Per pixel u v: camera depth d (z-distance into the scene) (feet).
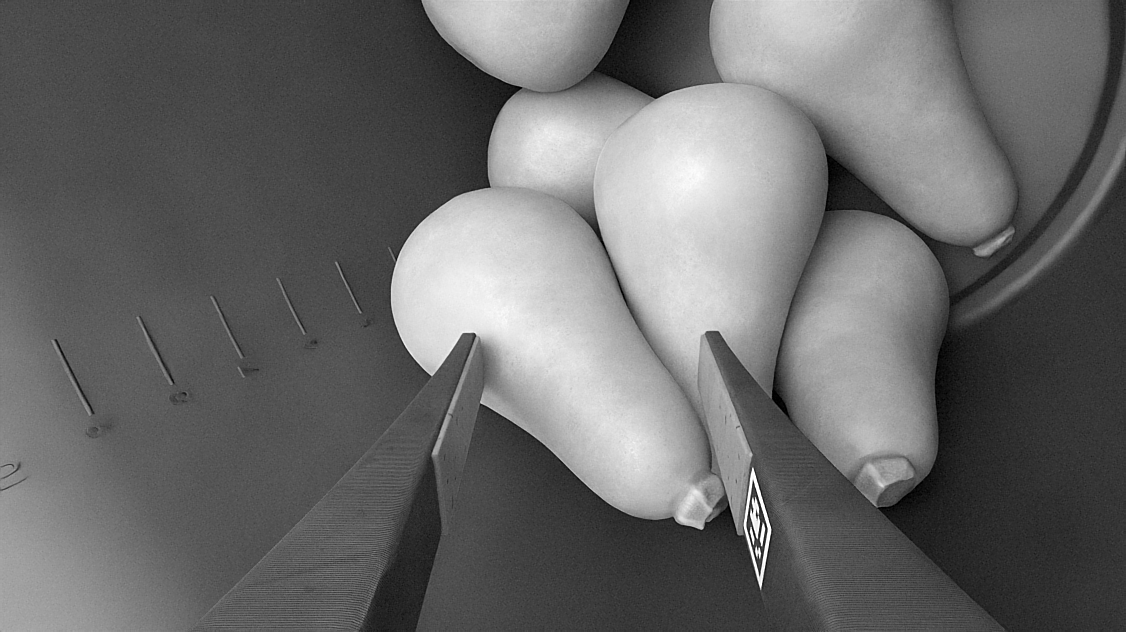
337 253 0.723
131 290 0.573
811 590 0.304
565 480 0.707
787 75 0.628
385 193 0.781
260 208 0.666
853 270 0.661
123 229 0.574
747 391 0.467
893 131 0.645
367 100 0.756
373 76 0.757
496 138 0.800
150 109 0.586
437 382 0.487
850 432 0.524
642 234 0.600
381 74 0.764
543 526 0.651
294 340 0.662
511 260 0.598
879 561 0.315
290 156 0.691
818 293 0.655
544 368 0.557
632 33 0.899
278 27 0.658
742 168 0.556
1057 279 0.727
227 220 0.641
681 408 0.531
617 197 0.612
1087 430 0.516
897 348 0.579
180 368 0.584
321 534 0.339
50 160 0.535
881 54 0.603
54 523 0.495
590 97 0.769
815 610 0.296
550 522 0.657
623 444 0.509
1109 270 0.642
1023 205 0.743
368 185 0.764
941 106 0.636
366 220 0.757
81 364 0.536
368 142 0.764
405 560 0.348
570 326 0.566
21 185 0.522
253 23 0.638
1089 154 0.711
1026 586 0.443
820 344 0.605
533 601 0.579
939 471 0.606
